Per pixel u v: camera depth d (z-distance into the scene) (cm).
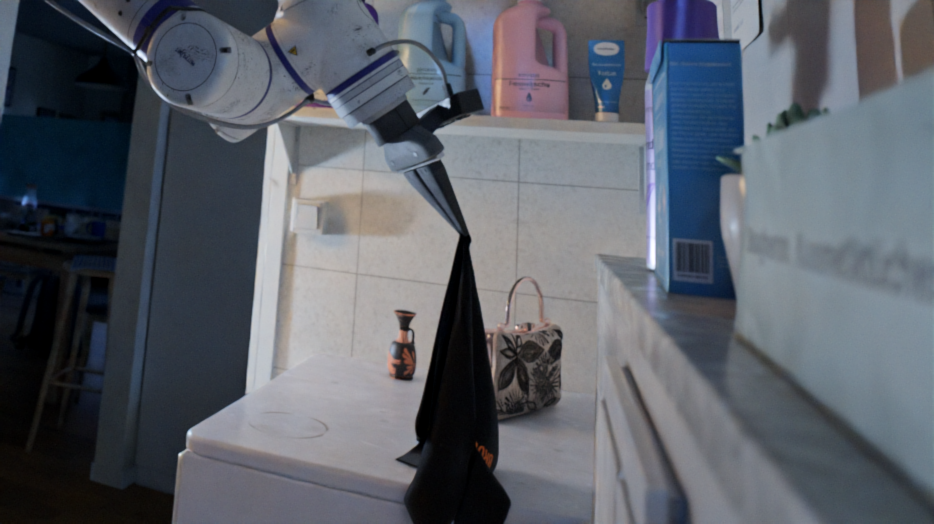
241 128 85.3
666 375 26.3
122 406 279.6
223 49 78.1
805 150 19.9
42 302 465.7
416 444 94.8
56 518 242.8
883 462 13.6
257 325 152.9
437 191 87.9
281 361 150.3
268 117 93.3
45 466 285.2
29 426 327.3
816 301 18.5
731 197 37.3
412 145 87.0
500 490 77.3
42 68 827.5
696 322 31.6
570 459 92.5
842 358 16.4
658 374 28.3
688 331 29.0
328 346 147.7
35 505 250.6
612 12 142.8
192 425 275.1
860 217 15.6
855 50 53.1
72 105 878.9
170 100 78.4
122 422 278.1
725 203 37.9
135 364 283.8
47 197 556.8
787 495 12.3
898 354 13.3
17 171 572.7
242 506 86.9
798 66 66.5
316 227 150.4
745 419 16.5
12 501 251.5
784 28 70.8
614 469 32.0
